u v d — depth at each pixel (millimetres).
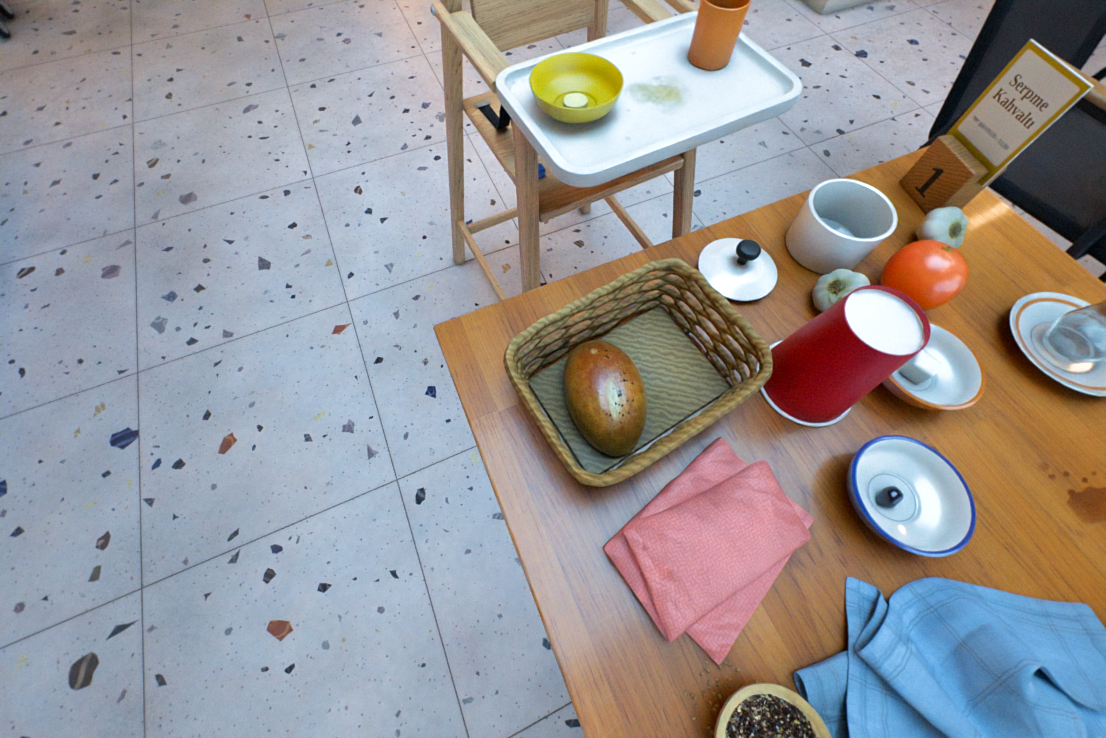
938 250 398
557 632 315
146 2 2100
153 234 1447
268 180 1565
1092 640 303
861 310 314
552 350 393
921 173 496
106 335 1274
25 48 1920
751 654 310
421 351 1258
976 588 327
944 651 301
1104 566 337
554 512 352
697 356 411
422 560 1012
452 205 1155
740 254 426
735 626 314
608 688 300
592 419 344
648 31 641
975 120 450
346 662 922
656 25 642
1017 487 364
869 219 455
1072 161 1006
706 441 379
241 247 1426
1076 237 891
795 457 373
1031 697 262
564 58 567
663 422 381
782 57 1935
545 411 390
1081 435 384
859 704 288
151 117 1716
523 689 904
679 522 318
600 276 458
